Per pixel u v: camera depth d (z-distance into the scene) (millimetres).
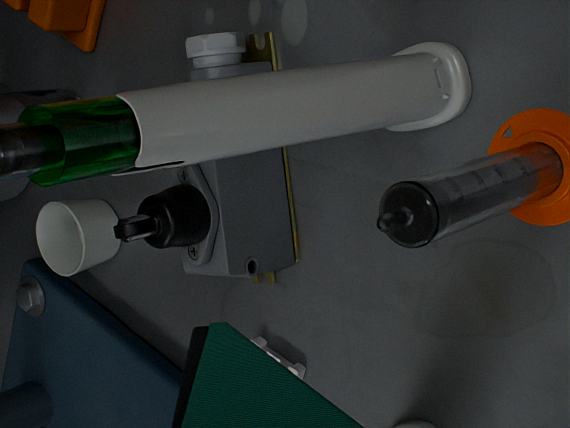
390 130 346
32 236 503
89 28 434
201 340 96
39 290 482
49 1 411
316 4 356
